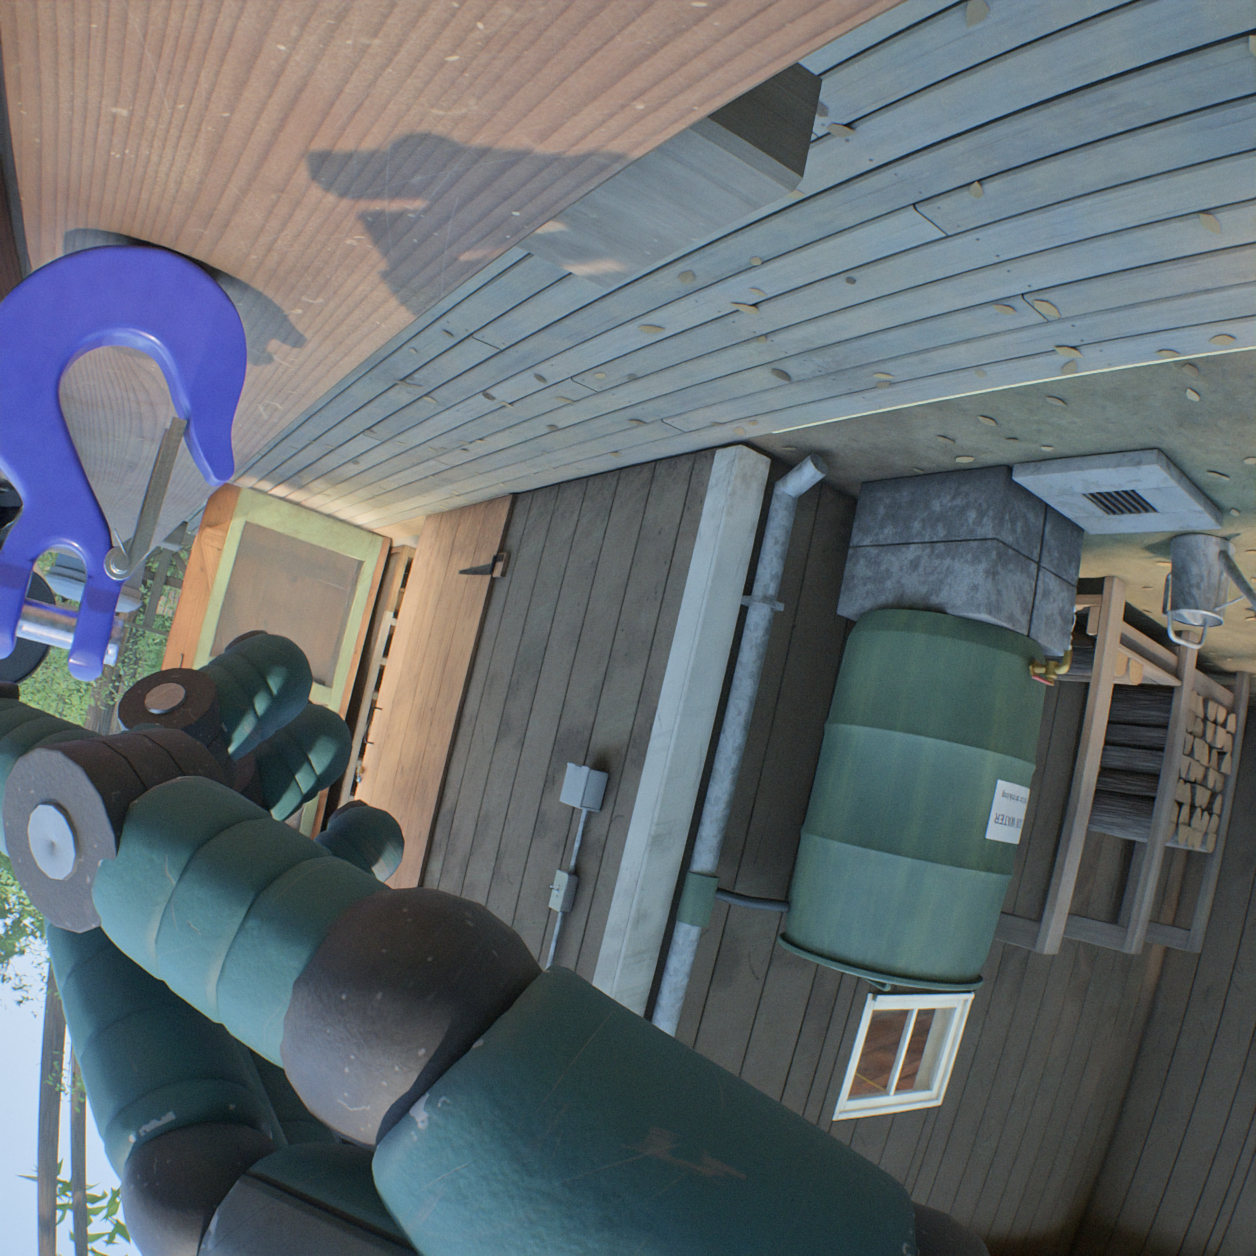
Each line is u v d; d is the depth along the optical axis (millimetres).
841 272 1541
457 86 131
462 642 3629
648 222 222
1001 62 920
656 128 134
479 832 3160
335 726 145
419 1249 57
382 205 174
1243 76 783
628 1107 60
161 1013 77
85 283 194
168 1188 63
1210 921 3952
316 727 143
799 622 2610
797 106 192
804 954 2194
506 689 3258
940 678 2156
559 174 153
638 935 2329
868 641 2310
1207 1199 3439
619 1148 57
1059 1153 3688
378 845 149
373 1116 61
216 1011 68
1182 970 3996
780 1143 61
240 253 205
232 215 186
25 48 123
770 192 197
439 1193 56
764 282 1629
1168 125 916
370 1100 61
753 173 191
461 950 66
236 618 4670
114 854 69
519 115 137
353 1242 58
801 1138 63
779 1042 2638
